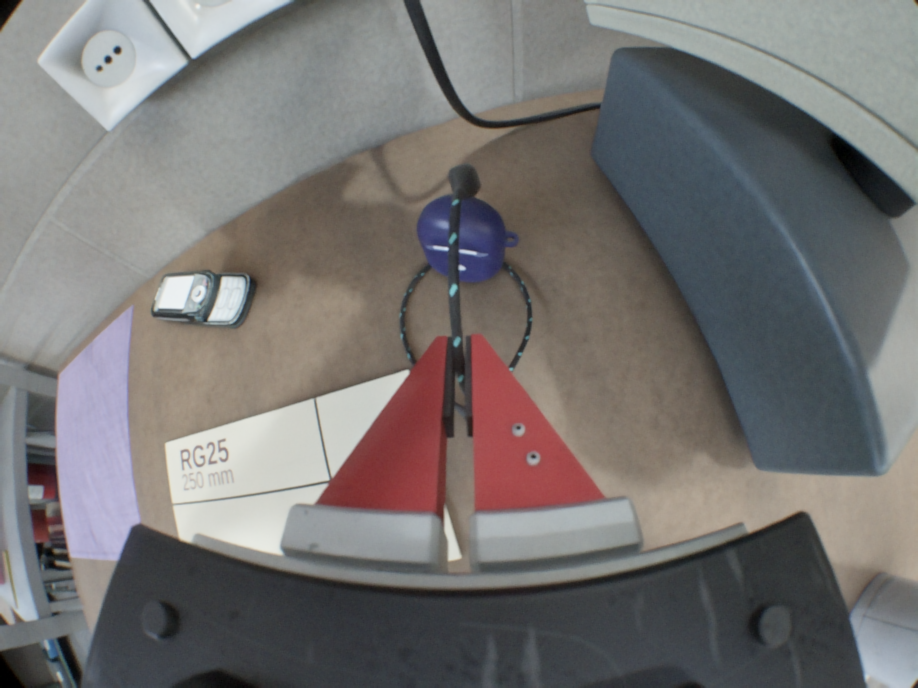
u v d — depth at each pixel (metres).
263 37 0.146
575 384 0.188
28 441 0.398
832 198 0.087
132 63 0.086
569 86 0.278
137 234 0.233
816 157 0.095
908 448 0.120
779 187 0.092
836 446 0.081
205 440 0.202
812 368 0.092
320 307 0.224
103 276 0.243
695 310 0.170
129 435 0.218
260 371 0.216
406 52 0.205
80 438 0.227
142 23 0.070
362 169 0.261
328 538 0.051
